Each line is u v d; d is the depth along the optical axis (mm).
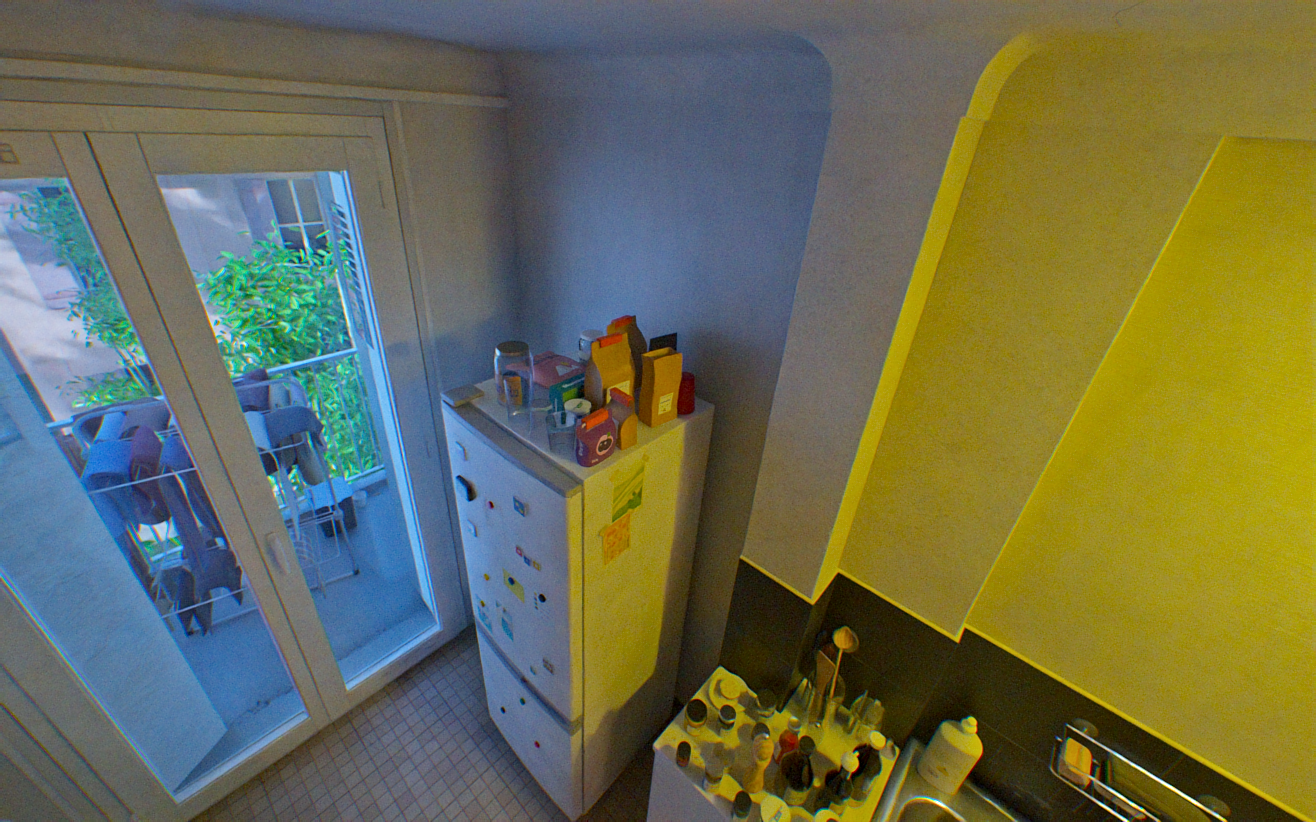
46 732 1440
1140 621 1006
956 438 1070
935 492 1136
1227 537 881
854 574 1353
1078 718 1135
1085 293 857
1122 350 894
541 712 1686
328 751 2070
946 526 1144
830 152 912
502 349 1352
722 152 1283
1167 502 920
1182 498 904
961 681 1299
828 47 830
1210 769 999
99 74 1079
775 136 1181
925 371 1068
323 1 916
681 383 1405
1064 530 1044
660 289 1568
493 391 1487
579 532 1221
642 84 1368
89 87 1082
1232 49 652
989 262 932
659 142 1399
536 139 1724
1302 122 659
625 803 1981
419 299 1786
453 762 2065
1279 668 890
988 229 918
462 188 1762
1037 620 1136
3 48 990
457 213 1781
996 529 1074
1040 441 969
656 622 1763
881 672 1384
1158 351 864
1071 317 879
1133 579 992
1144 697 1044
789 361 1105
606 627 1499
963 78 749
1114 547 996
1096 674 1091
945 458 1098
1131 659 1038
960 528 1125
